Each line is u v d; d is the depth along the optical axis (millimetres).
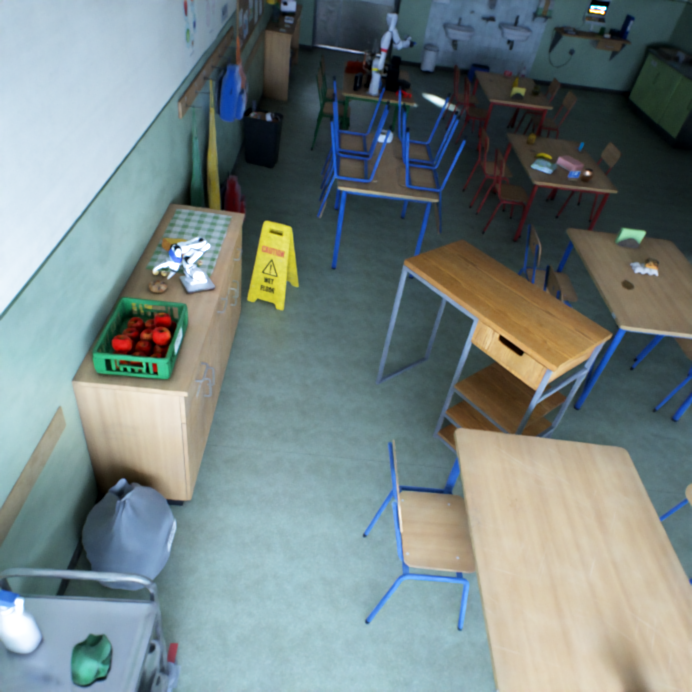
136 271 2967
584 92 10220
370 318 4384
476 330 2960
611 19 9637
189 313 2770
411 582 2804
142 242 3088
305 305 4393
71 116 2105
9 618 1549
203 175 4480
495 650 1863
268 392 3633
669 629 2011
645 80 9351
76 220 2229
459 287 3059
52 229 2040
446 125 8006
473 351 4252
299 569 2771
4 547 1972
